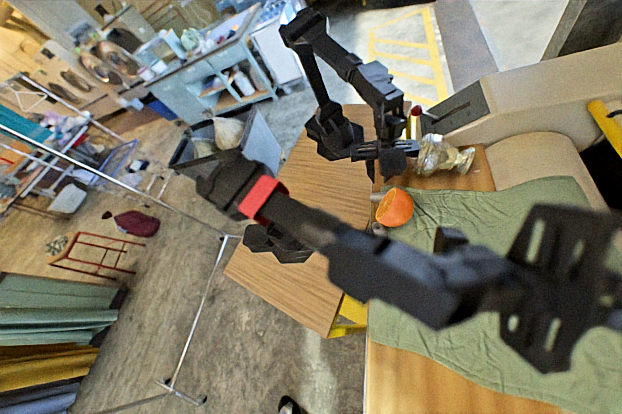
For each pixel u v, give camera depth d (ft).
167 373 5.327
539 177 1.448
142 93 18.931
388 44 8.551
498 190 1.619
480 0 7.572
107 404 5.590
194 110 11.387
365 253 0.585
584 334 0.504
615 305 0.554
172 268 7.183
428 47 7.449
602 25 2.001
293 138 8.028
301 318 1.937
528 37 5.924
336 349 4.116
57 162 15.649
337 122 2.574
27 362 2.638
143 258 8.133
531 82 1.615
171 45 9.634
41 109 22.604
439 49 7.168
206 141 6.168
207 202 8.242
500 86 1.707
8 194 12.280
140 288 7.343
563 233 0.582
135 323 6.621
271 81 10.155
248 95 10.434
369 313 1.564
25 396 2.715
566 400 1.026
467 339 1.287
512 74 1.717
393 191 1.662
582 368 1.021
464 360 1.248
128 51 15.705
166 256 7.629
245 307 5.353
